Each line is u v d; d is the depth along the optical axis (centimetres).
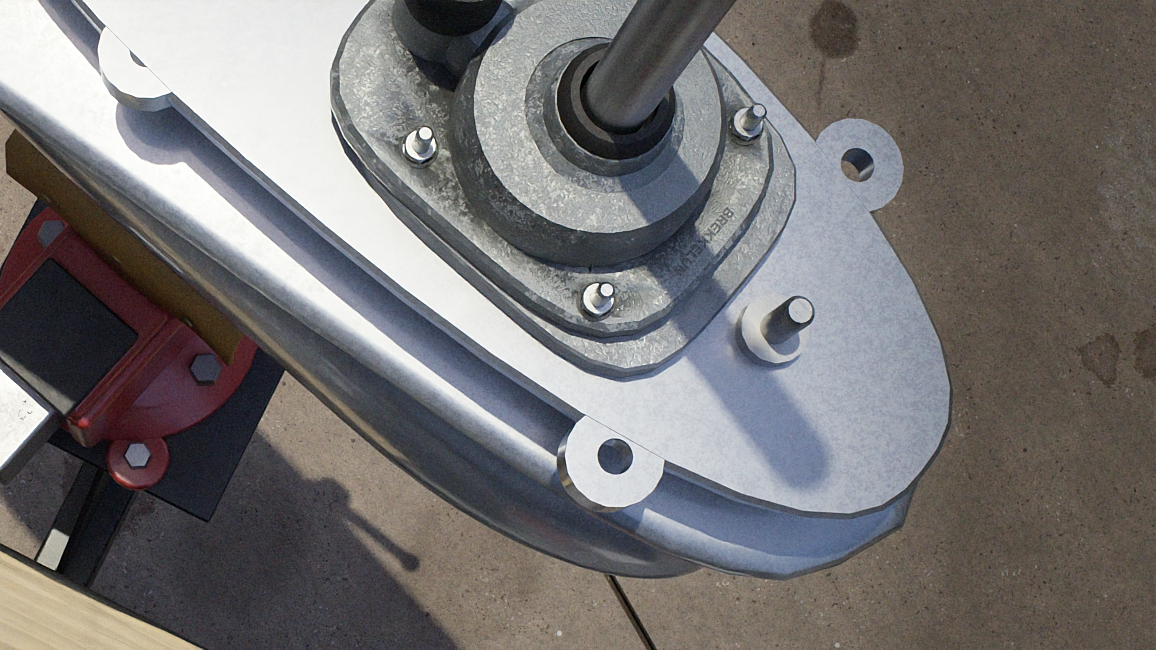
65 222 132.2
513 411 72.7
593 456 66.9
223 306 96.4
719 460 66.8
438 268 67.8
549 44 63.5
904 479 66.7
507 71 63.4
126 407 127.9
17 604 118.7
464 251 66.1
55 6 75.0
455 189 65.7
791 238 68.0
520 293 65.6
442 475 93.8
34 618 118.6
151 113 74.4
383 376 73.3
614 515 72.2
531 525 93.3
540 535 93.7
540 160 62.9
